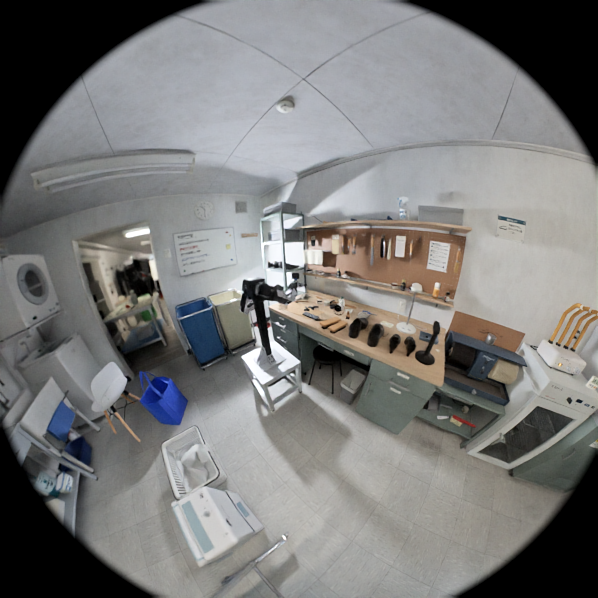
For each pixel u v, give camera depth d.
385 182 0.931
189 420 1.061
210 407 1.253
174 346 2.181
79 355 0.603
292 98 0.374
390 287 1.214
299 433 1.084
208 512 0.249
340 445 0.959
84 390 0.518
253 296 1.015
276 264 1.874
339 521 0.418
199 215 1.583
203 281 1.952
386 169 0.869
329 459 0.856
